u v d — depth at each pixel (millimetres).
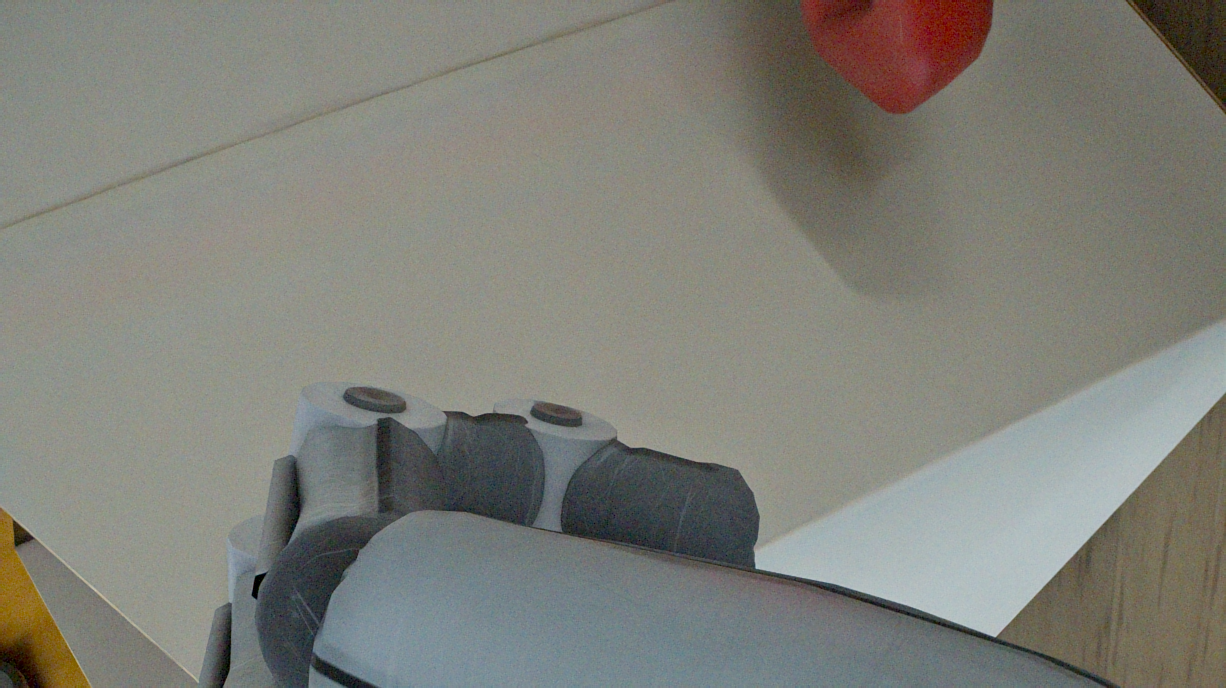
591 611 80
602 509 117
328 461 104
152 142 191
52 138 189
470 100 202
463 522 87
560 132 202
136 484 174
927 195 209
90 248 184
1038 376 201
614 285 194
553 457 117
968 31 170
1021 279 206
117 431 176
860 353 197
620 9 212
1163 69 227
